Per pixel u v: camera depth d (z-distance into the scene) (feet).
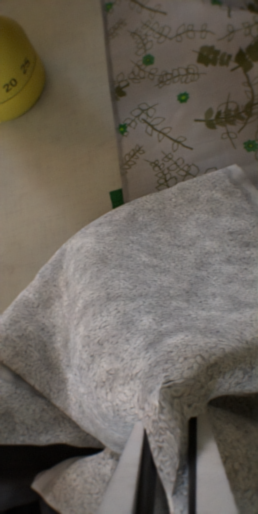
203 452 0.297
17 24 0.979
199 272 0.650
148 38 1.036
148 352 0.381
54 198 0.997
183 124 0.966
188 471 0.292
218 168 0.914
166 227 0.779
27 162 1.040
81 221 0.966
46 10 1.156
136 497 0.284
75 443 0.747
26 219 1.000
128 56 1.047
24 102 1.034
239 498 0.351
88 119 1.032
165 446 0.299
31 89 1.025
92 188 0.981
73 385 0.732
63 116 1.051
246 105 0.942
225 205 0.813
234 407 0.668
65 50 1.104
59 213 0.984
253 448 0.391
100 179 0.982
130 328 0.456
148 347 0.393
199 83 0.981
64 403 0.744
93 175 0.989
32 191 1.016
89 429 0.689
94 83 1.056
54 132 1.045
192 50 0.988
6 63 0.941
